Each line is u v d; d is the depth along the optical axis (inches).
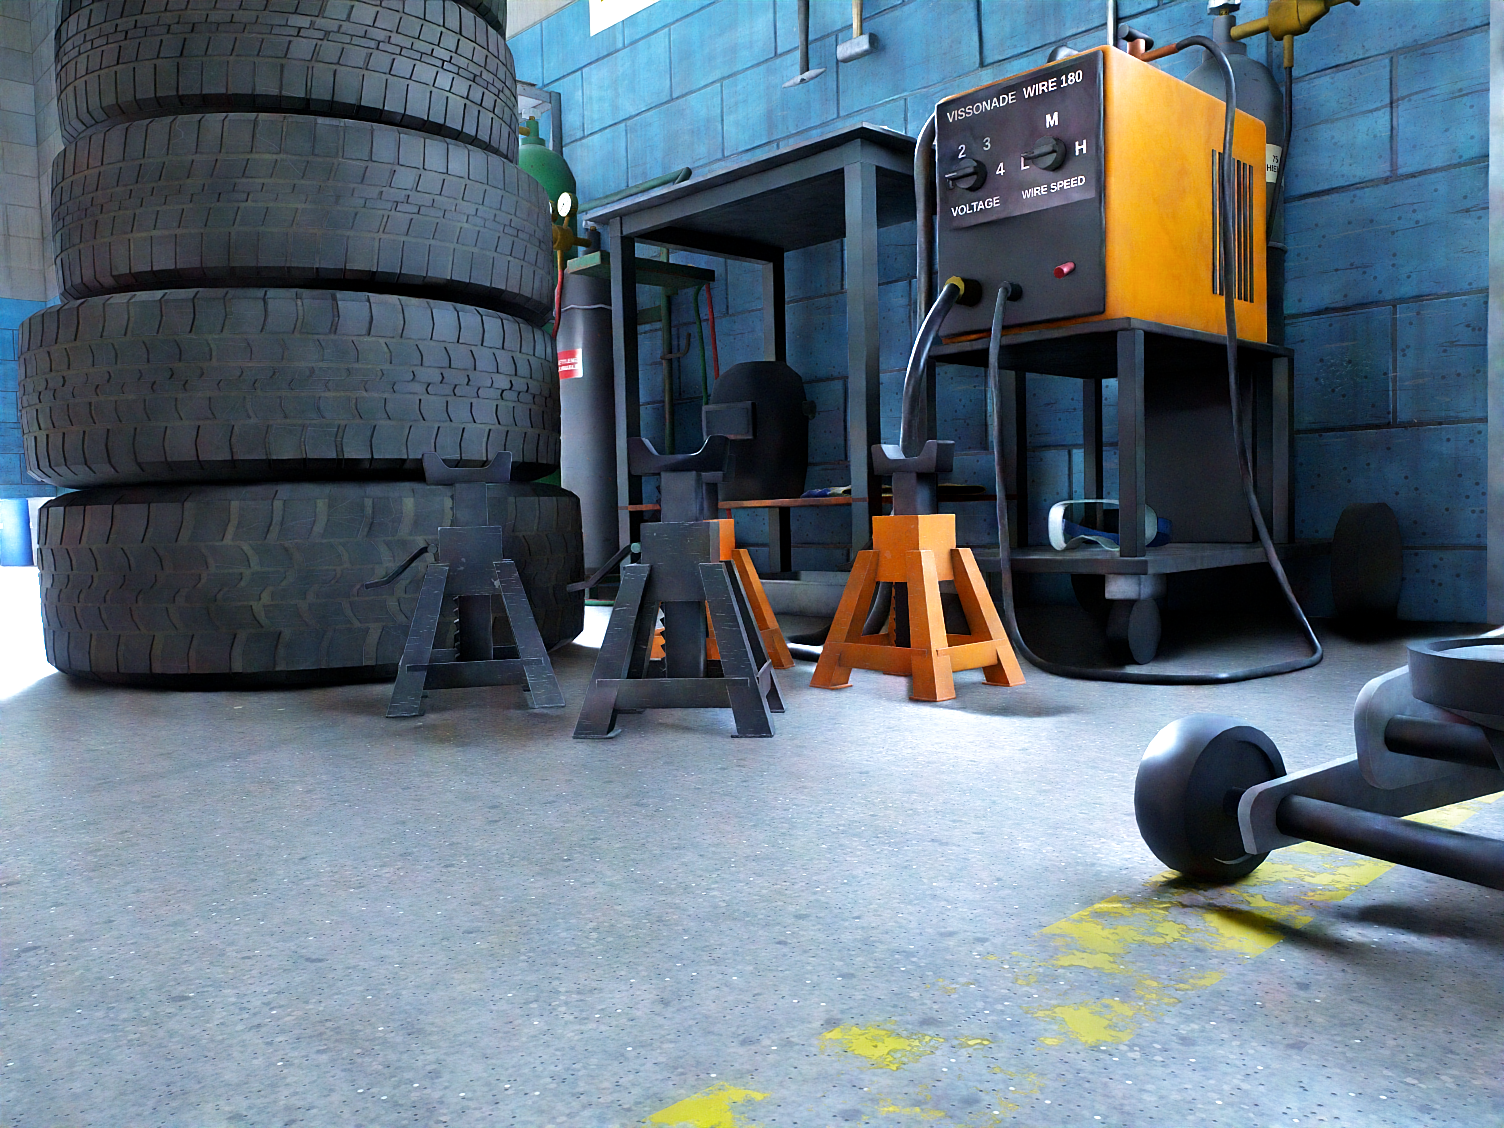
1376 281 77.66
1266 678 53.92
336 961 21.97
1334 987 19.64
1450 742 22.49
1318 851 27.22
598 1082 17.00
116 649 58.64
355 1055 18.07
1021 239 61.05
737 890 25.51
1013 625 58.00
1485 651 21.78
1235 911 23.38
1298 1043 17.65
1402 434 77.04
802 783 35.42
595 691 43.74
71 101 62.11
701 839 29.59
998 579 100.28
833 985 20.26
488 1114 16.17
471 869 27.55
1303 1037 17.84
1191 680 52.30
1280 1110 15.73
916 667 50.69
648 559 44.87
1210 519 74.86
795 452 99.88
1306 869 25.94
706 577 44.08
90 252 60.04
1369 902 23.72
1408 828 21.38
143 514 57.71
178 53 58.67
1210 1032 18.09
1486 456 73.67
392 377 59.29
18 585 182.30
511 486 65.68
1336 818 22.55
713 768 37.84
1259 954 21.15
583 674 61.41
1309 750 38.22
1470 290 73.94
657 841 29.52
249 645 57.60
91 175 59.55
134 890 26.62
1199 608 87.61
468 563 51.64
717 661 48.93
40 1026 19.42
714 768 37.84
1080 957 21.21
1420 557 76.67
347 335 58.22
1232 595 85.76
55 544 60.87
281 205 58.14
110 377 57.16
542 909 24.60
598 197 137.33
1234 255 67.18
